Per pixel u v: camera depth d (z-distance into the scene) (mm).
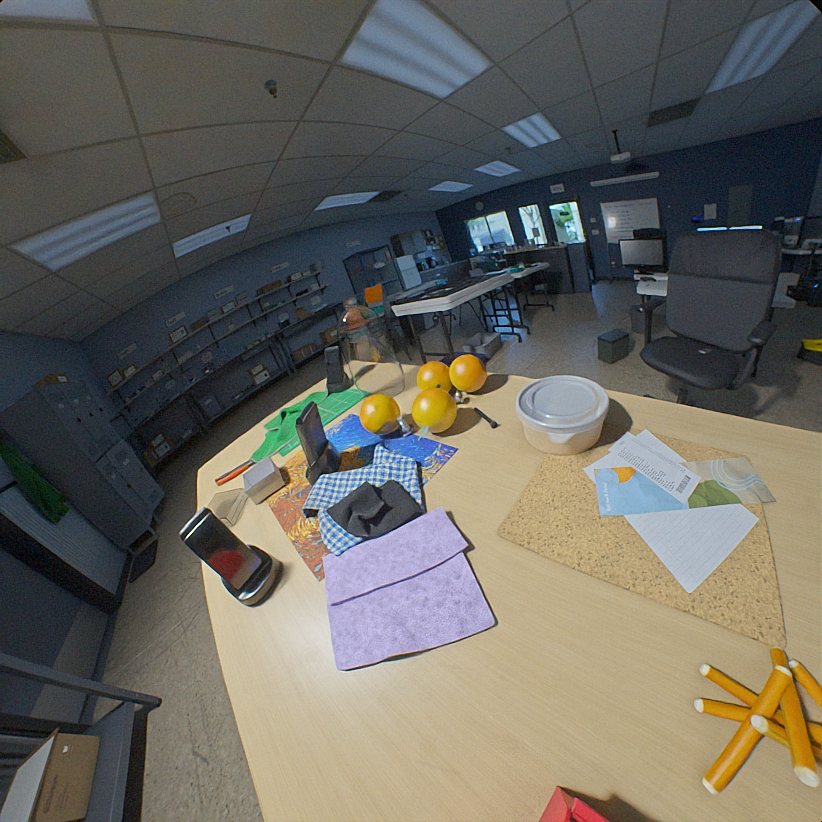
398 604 237
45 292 925
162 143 697
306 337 5115
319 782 84
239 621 245
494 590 223
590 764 61
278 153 1473
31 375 1031
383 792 77
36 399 805
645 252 1659
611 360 1736
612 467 279
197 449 3382
